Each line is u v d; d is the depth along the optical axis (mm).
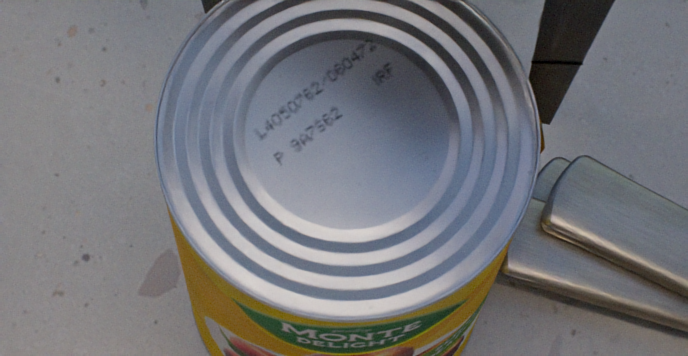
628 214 374
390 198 286
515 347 380
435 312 288
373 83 294
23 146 395
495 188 288
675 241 372
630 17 413
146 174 393
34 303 381
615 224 373
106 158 395
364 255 282
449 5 301
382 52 296
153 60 405
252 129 290
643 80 407
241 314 298
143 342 378
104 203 390
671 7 415
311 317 277
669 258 370
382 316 277
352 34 298
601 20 282
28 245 386
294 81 294
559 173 390
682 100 405
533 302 384
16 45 405
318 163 288
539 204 381
